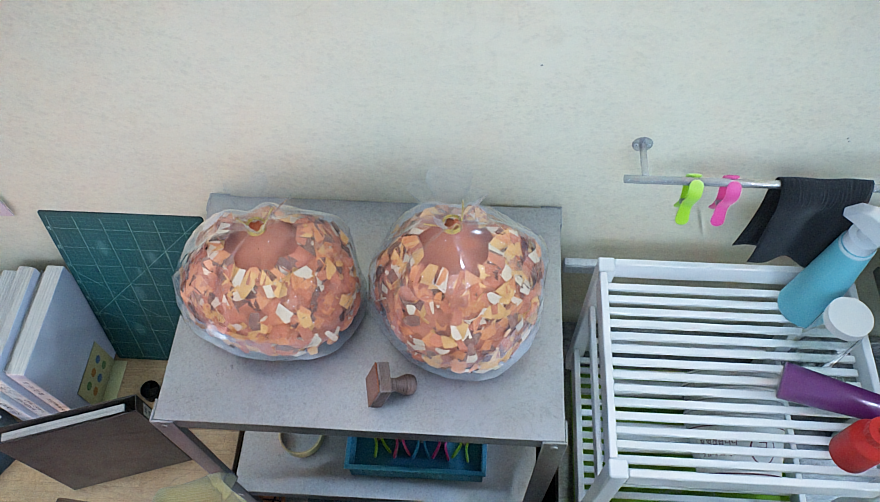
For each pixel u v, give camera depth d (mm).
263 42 931
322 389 1045
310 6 876
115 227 1327
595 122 1021
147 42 943
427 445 1430
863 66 903
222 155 1140
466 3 858
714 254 1300
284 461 1423
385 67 955
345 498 1396
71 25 926
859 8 830
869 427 986
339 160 1132
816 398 1064
